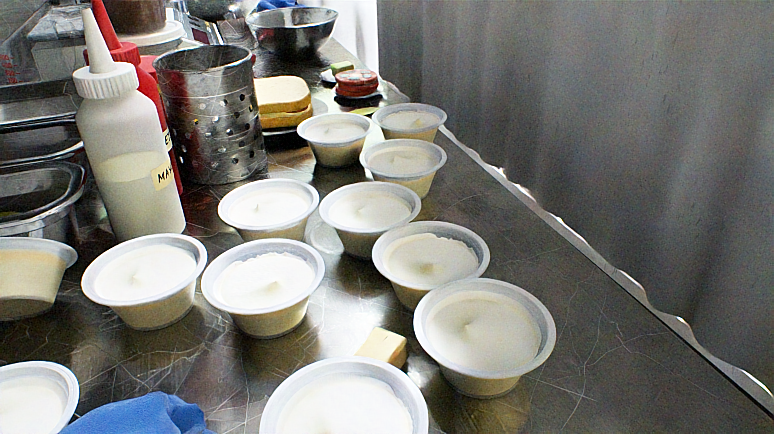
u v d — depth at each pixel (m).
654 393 0.340
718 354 0.492
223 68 0.534
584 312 0.404
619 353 0.368
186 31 0.955
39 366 0.322
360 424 0.290
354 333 0.393
